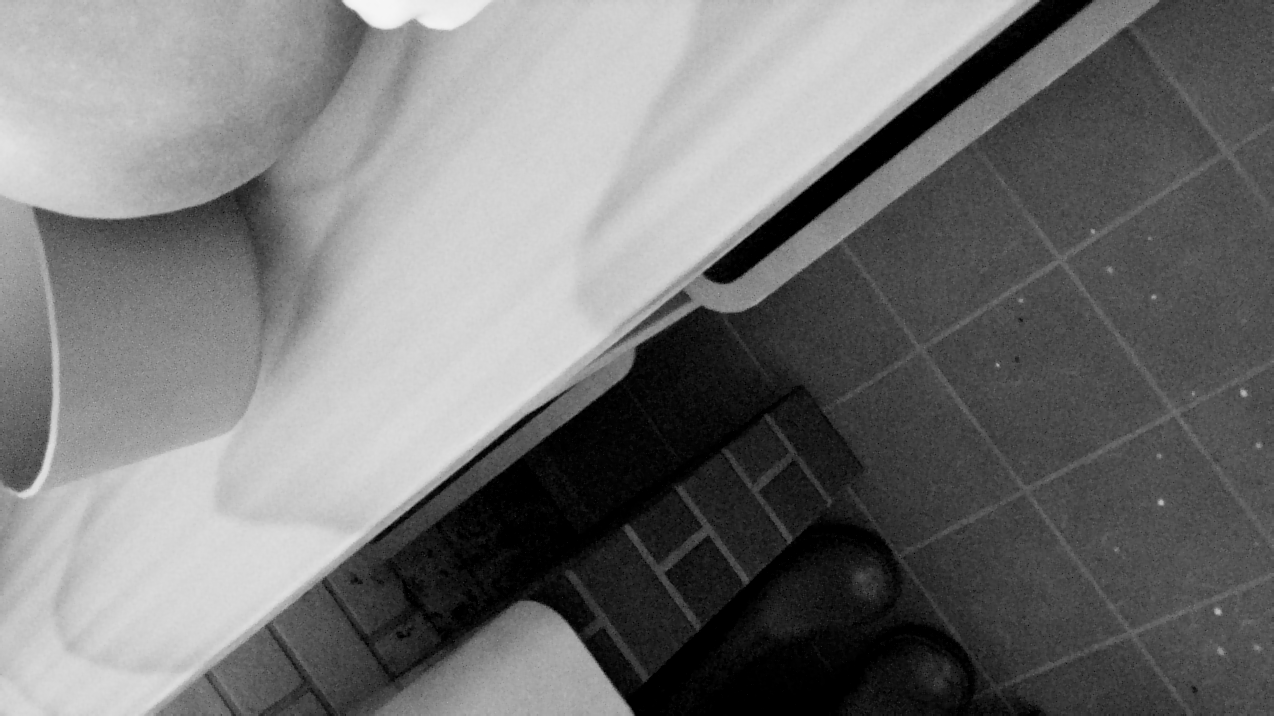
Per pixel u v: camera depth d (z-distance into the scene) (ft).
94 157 0.671
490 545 4.816
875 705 4.365
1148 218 3.525
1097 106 3.494
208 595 1.182
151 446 0.899
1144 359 3.665
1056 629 4.113
